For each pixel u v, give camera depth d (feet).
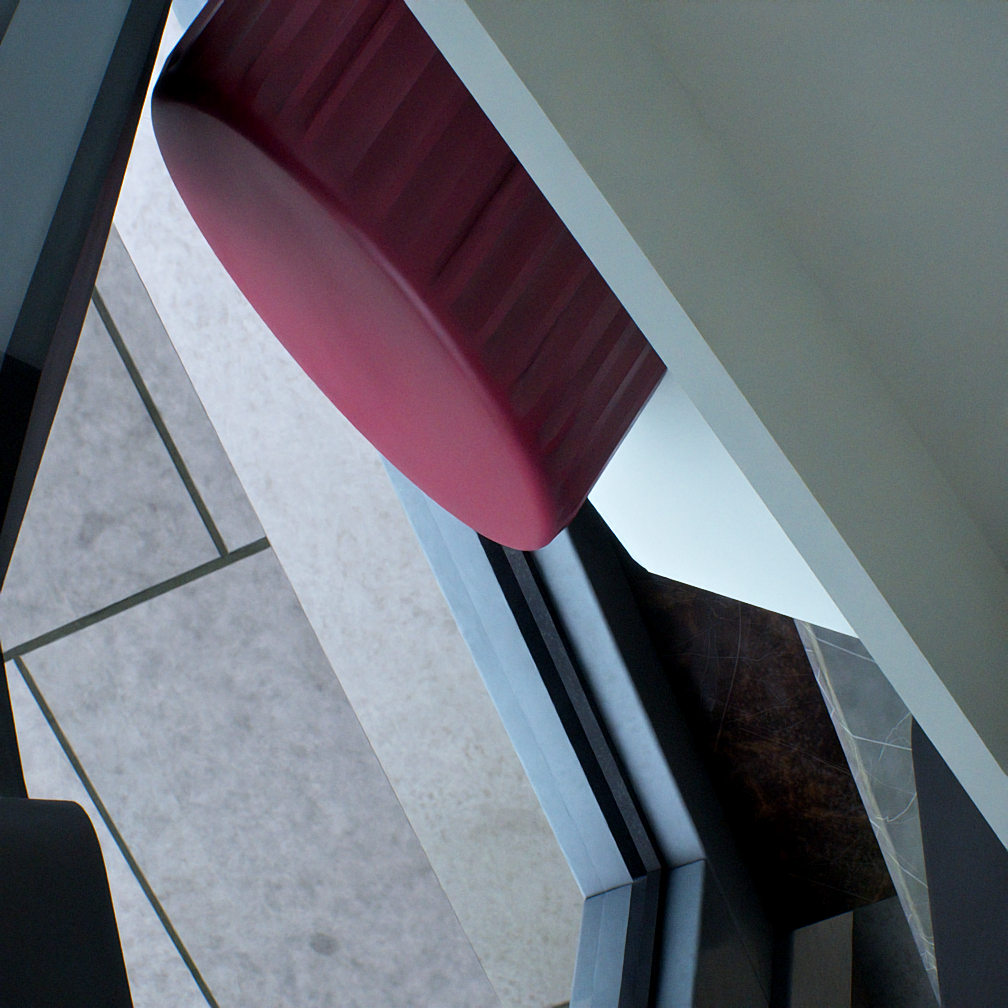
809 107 0.346
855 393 0.342
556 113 0.293
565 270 0.368
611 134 0.305
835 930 3.975
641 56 0.326
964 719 0.325
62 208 0.304
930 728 0.327
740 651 3.454
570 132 0.294
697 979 3.313
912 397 0.357
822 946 3.871
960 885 0.399
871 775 1.328
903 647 0.321
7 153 0.307
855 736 1.316
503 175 0.362
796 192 0.345
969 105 0.361
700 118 0.336
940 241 0.359
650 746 3.400
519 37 0.293
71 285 0.299
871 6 0.351
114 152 0.320
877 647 0.321
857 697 1.302
